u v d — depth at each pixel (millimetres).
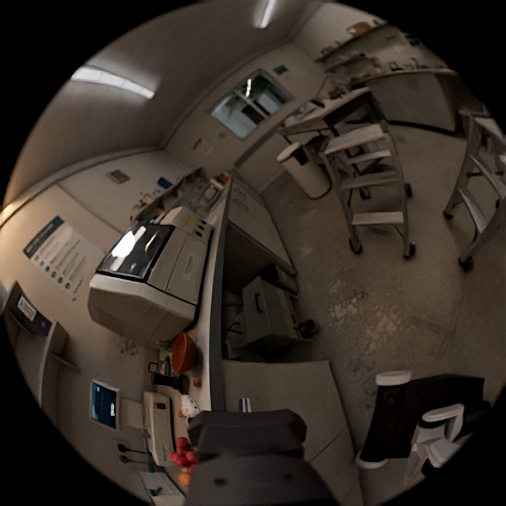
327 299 1106
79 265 457
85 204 582
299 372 538
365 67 690
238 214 1204
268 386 392
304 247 1563
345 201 853
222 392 263
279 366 491
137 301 324
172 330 452
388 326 688
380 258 924
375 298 836
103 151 824
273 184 3155
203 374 289
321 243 1419
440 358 336
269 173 3155
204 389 258
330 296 1100
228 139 2485
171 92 1024
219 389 264
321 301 1136
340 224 1347
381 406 350
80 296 403
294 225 1869
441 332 405
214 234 791
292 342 918
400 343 580
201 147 2477
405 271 743
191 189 2193
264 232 1428
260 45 840
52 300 218
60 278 307
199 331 400
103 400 180
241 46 718
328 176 1847
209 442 56
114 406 198
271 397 365
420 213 757
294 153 1300
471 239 364
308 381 532
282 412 107
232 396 294
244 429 80
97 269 295
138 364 504
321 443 286
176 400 312
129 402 271
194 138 2303
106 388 230
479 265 287
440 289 506
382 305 779
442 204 600
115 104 424
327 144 704
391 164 1109
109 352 409
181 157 2509
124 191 1029
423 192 760
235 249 1160
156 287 382
